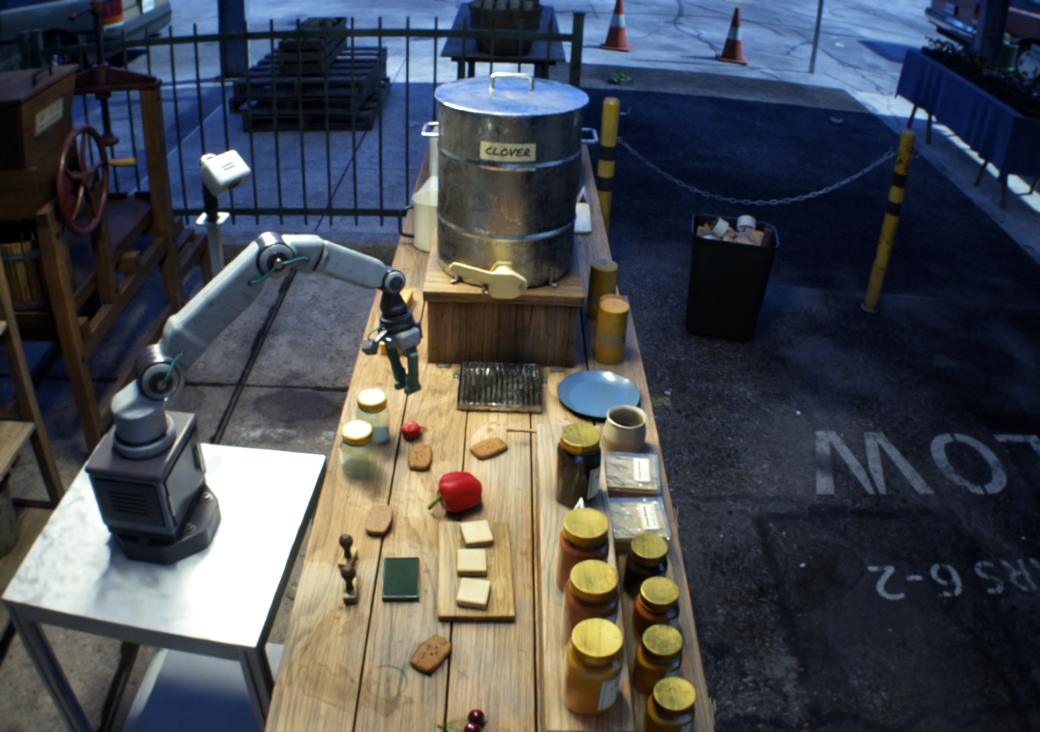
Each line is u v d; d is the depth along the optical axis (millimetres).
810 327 4205
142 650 2378
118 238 3280
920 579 2777
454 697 1347
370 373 2109
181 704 1955
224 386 3544
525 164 1895
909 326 4287
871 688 2392
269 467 1859
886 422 3555
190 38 3869
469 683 1373
